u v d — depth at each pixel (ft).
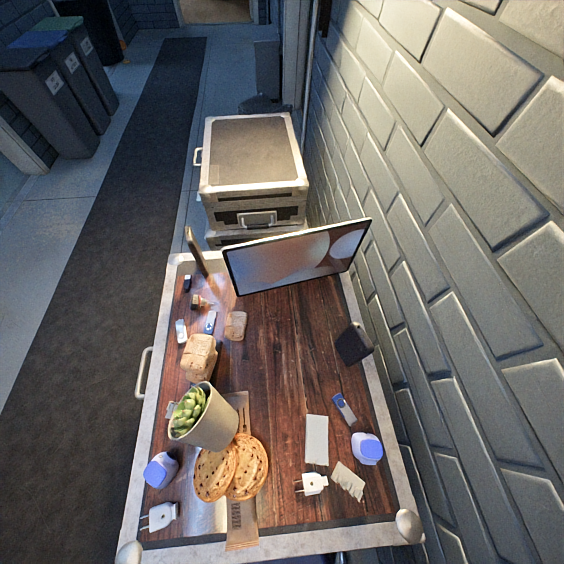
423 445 1.496
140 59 9.012
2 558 2.390
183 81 7.972
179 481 1.276
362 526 1.183
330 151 2.922
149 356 3.393
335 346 1.610
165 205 4.954
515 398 0.905
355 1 1.962
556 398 0.765
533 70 0.762
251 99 6.487
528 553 0.895
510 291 0.893
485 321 1.002
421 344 1.430
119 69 8.551
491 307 0.970
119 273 4.108
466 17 0.985
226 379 1.534
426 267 1.339
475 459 1.101
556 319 0.748
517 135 0.817
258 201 2.540
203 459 1.265
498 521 1.007
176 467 1.252
